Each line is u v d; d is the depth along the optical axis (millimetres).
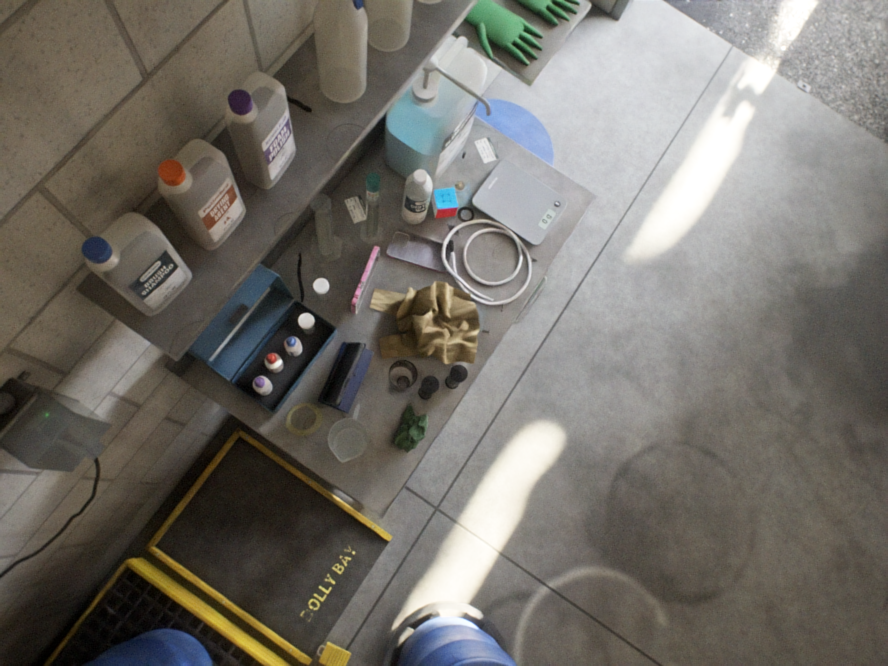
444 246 1641
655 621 2332
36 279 913
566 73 2908
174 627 2035
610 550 2378
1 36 642
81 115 800
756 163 2906
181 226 1051
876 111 3067
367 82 1164
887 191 2953
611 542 2386
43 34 683
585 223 2721
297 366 1523
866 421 2640
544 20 1592
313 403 1517
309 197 1093
